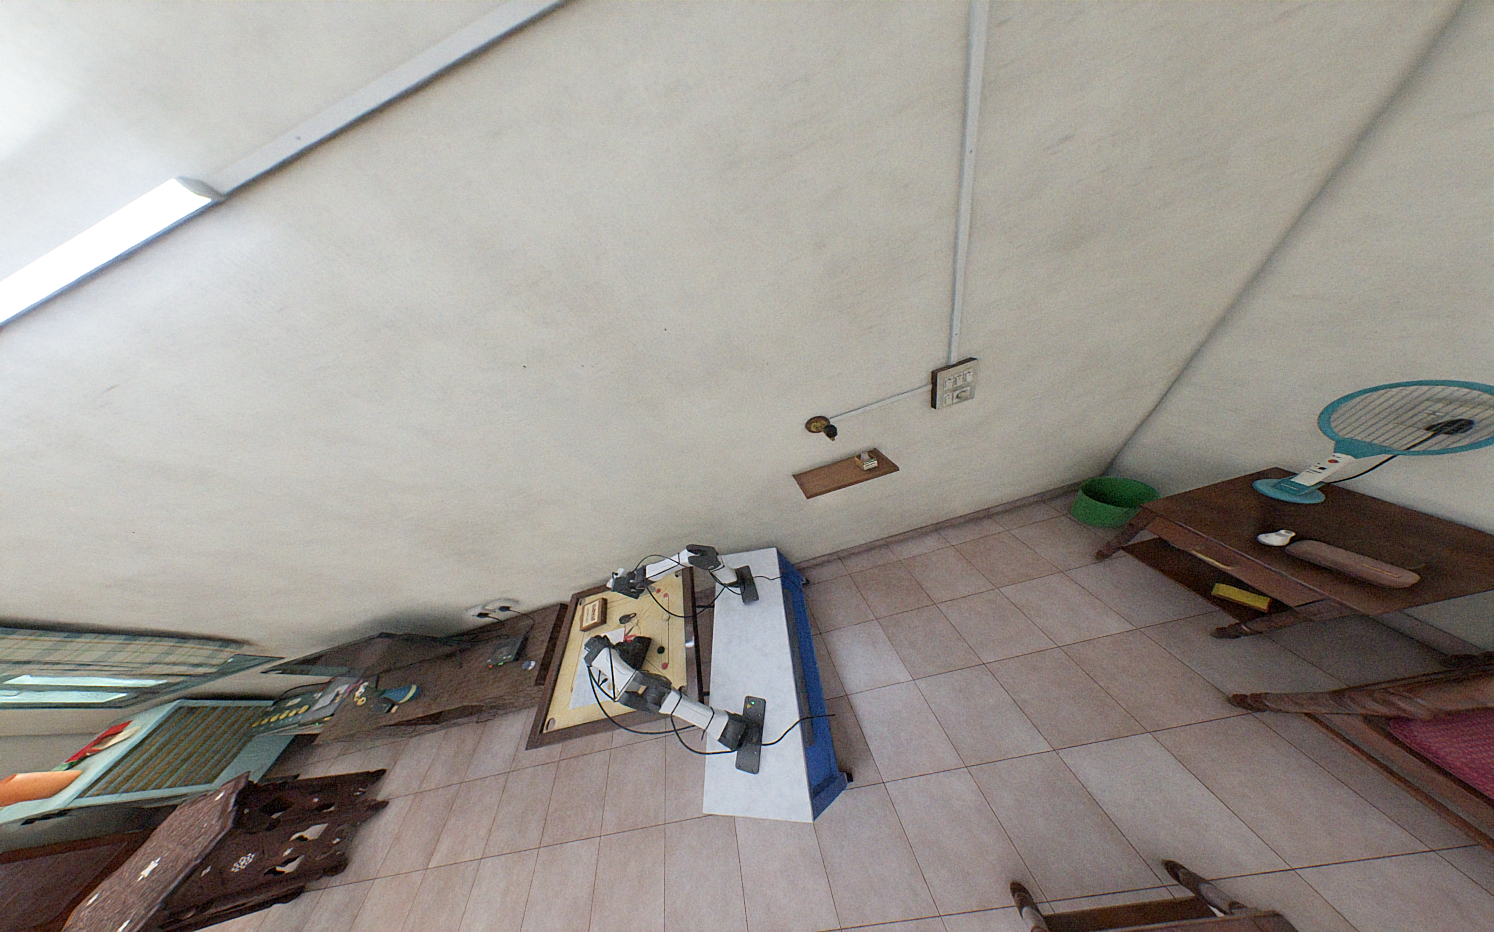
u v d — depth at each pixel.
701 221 0.594
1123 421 1.318
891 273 0.721
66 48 0.375
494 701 1.485
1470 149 0.593
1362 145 0.674
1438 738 0.650
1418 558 0.772
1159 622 1.204
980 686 1.232
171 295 0.552
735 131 0.514
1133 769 0.968
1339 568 0.786
